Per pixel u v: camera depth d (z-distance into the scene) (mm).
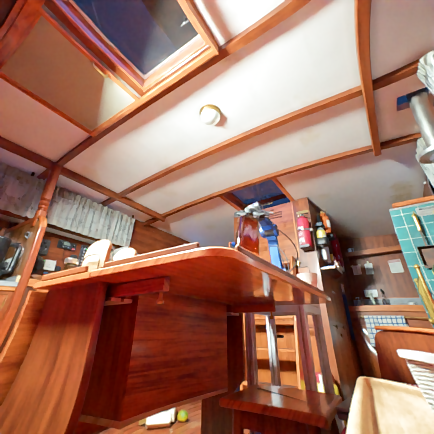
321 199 2754
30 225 1915
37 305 804
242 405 736
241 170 2294
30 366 717
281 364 2291
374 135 1729
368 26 1152
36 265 1931
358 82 1445
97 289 676
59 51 1305
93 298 672
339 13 1164
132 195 2634
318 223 2686
